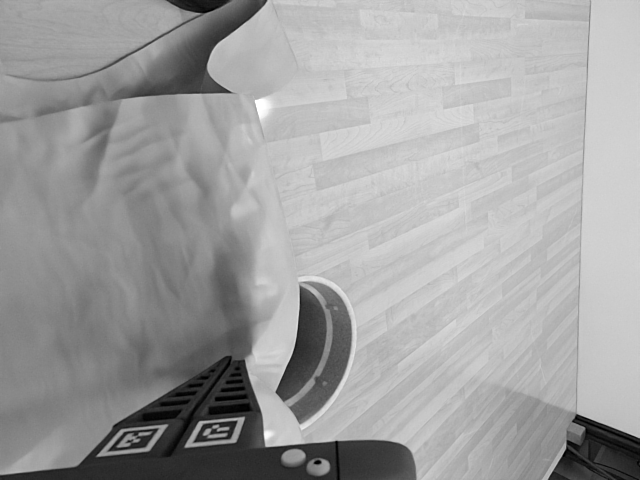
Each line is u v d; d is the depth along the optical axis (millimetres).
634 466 2935
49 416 183
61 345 191
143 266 203
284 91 315
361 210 388
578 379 911
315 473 92
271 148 313
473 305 558
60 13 218
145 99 187
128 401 198
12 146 186
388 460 97
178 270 203
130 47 241
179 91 260
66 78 222
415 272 459
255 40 253
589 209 794
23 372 182
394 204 420
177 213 195
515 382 685
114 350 200
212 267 199
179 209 195
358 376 414
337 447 102
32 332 187
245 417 131
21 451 174
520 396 707
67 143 190
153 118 188
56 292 193
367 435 435
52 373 188
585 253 823
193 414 143
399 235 432
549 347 775
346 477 91
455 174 490
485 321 588
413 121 425
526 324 689
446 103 460
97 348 197
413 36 409
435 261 483
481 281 566
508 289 626
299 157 332
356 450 101
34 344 187
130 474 99
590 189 783
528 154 617
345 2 345
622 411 865
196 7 254
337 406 398
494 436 653
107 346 199
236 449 113
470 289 548
